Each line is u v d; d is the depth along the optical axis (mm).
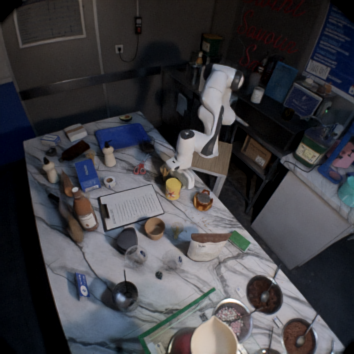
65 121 2396
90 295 801
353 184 1309
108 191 1163
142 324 752
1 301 1430
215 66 1042
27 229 1888
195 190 1226
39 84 1964
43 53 1794
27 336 1304
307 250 1608
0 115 1929
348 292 1724
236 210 2274
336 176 1402
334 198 1285
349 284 1778
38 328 1360
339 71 1536
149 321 762
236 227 1081
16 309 1417
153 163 1348
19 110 2014
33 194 1099
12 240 1793
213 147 984
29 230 1884
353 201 1209
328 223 1373
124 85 2498
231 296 849
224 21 2330
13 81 1799
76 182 1185
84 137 1466
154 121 3133
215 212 1133
